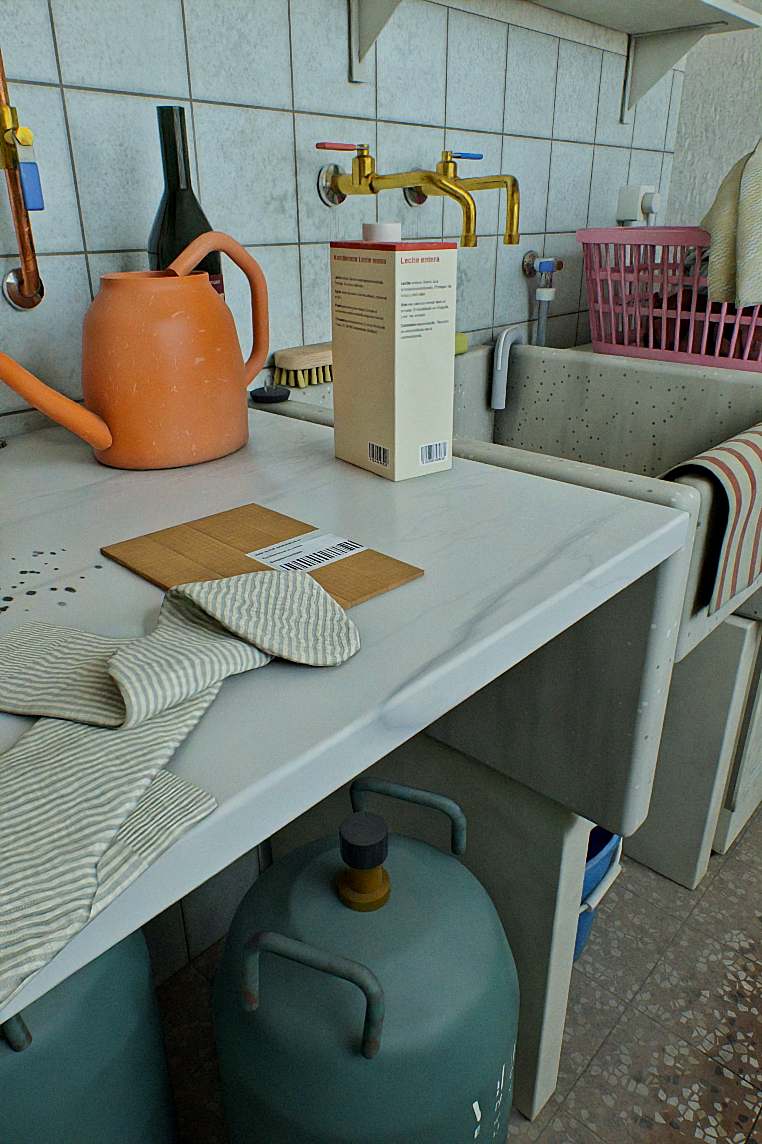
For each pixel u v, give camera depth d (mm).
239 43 890
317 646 402
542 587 480
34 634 419
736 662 1197
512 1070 759
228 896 1281
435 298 630
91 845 274
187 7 835
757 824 1533
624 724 726
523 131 1308
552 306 1519
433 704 397
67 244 810
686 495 640
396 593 473
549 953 909
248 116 924
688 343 1250
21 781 304
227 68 888
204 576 487
